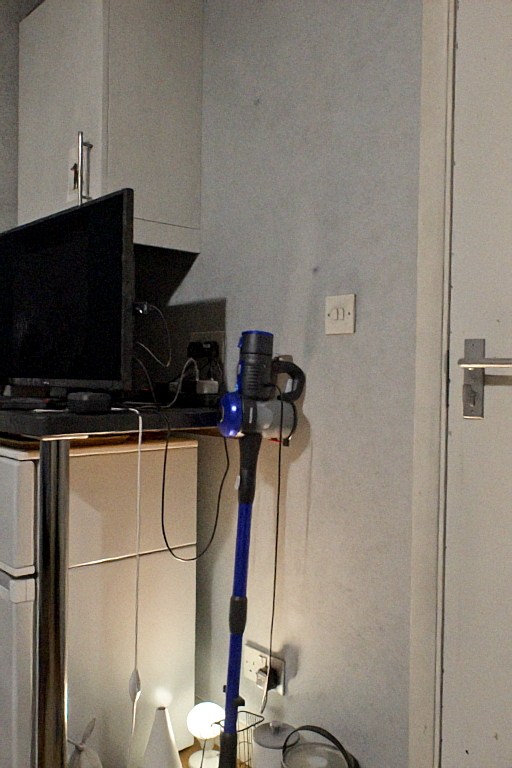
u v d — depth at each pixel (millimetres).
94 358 1563
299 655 1677
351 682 1557
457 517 1362
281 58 1715
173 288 2058
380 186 1491
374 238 1504
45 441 1398
